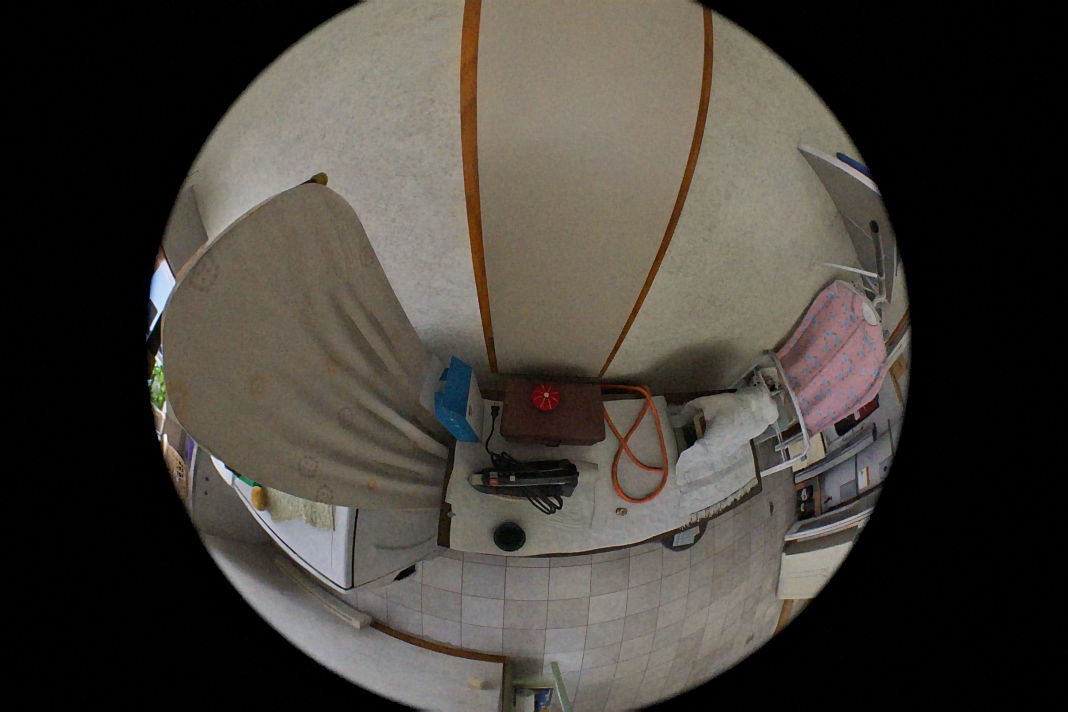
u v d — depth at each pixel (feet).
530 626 1.668
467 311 1.947
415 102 0.592
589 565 2.631
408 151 0.850
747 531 2.217
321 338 0.805
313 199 0.555
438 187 1.077
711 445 1.396
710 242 1.198
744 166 0.636
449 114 0.703
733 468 1.654
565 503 1.665
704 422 1.713
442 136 0.811
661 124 0.601
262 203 0.274
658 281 1.568
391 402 1.430
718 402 1.523
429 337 2.263
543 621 1.761
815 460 1.864
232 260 0.214
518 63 0.425
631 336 2.121
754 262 1.200
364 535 0.954
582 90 0.540
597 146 0.791
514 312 1.786
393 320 1.488
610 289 1.549
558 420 1.870
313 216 0.596
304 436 0.620
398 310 1.550
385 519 1.302
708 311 1.748
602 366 2.364
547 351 2.182
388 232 1.293
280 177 0.598
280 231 0.430
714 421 1.489
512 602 2.085
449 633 1.327
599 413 1.917
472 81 0.522
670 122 0.573
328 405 0.828
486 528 1.490
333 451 0.798
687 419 2.000
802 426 1.115
